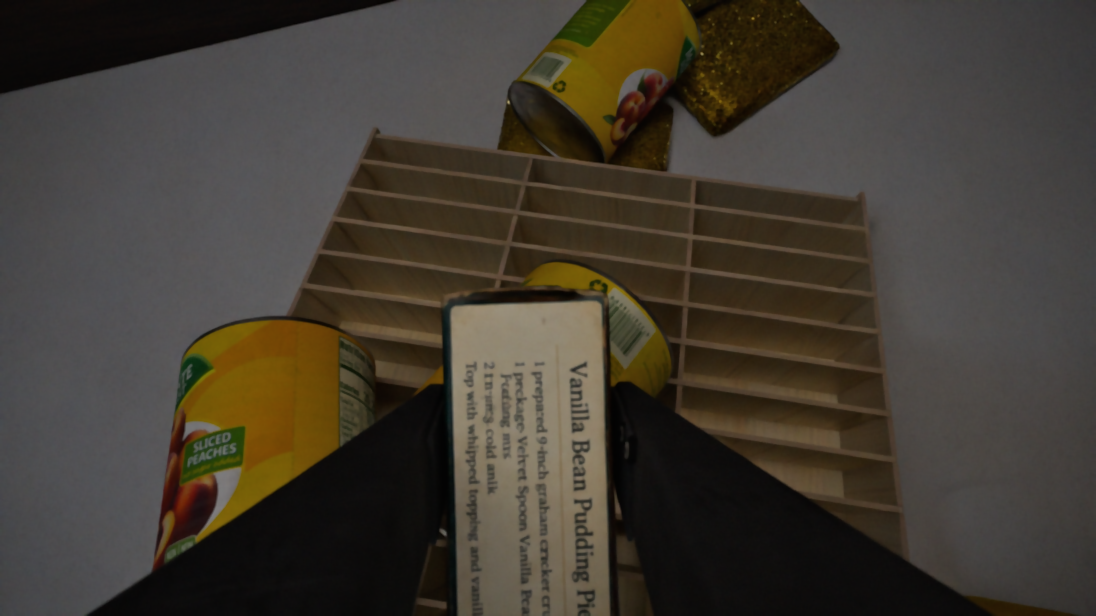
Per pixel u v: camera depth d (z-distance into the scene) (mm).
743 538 99
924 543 458
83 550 471
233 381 272
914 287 501
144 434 490
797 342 426
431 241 429
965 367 486
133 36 540
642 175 457
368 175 465
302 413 269
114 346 506
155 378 499
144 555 469
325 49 563
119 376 500
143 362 502
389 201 441
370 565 96
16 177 542
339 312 437
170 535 247
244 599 86
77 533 474
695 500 111
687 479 119
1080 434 473
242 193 533
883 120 534
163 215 530
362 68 557
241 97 554
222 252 522
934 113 534
